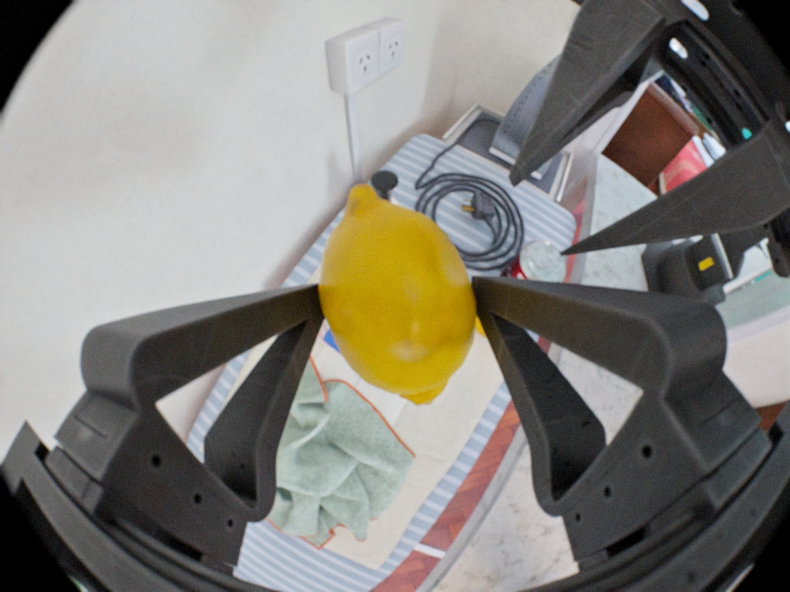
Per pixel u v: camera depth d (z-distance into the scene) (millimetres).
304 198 382
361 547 272
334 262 75
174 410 301
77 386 126
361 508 278
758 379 478
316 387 325
